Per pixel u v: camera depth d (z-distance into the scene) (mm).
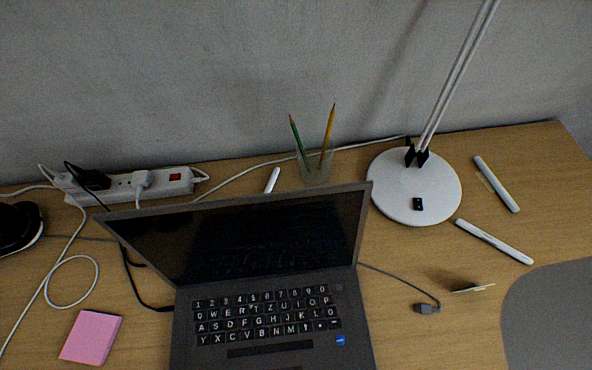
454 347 419
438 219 499
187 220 316
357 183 298
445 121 589
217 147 581
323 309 441
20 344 452
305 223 345
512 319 151
